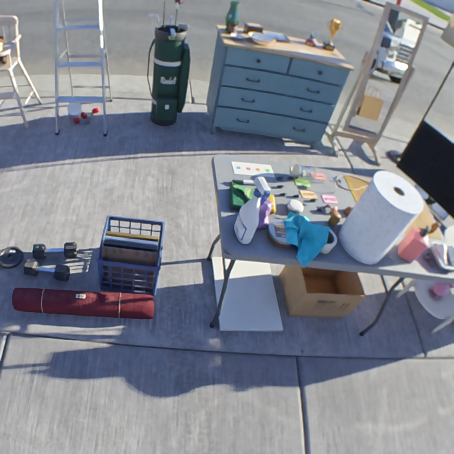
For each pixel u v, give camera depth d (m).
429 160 2.341
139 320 1.916
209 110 2.867
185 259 2.142
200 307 1.954
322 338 1.821
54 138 2.889
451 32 1.698
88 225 2.308
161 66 2.512
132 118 3.051
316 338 1.823
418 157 2.431
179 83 2.641
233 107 2.632
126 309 1.829
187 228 2.284
